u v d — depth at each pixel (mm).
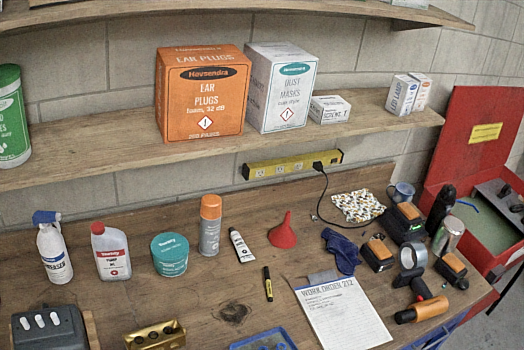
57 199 1123
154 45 997
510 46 1695
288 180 1534
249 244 1365
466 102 1602
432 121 1292
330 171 1613
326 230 1450
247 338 1043
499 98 1723
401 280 1249
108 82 996
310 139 1086
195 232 1373
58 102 956
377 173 1716
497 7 1484
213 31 1049
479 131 1775
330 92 1334
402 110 1256
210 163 1321
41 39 833
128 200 1255
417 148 1801
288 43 1067
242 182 1435
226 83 920
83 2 662
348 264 1335
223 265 1273
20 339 755
